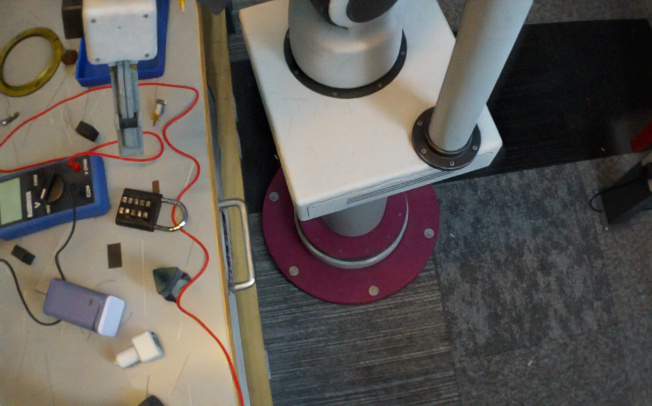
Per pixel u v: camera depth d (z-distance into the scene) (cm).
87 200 71.1
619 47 178.0
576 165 165.3
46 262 72.3
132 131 54.1
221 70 157.7
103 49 44.8
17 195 71.6
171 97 79.1
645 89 172.9
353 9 59.1
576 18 181.7
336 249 145.5
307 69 74.1
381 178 72.2
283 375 149.8
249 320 136.7
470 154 72.0
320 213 76.8
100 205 71.5
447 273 156.8
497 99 172.6
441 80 76.1
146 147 76.9
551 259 156.9
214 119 91.6
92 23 42.2
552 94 172.8
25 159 77.1
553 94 172.8
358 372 149.5
